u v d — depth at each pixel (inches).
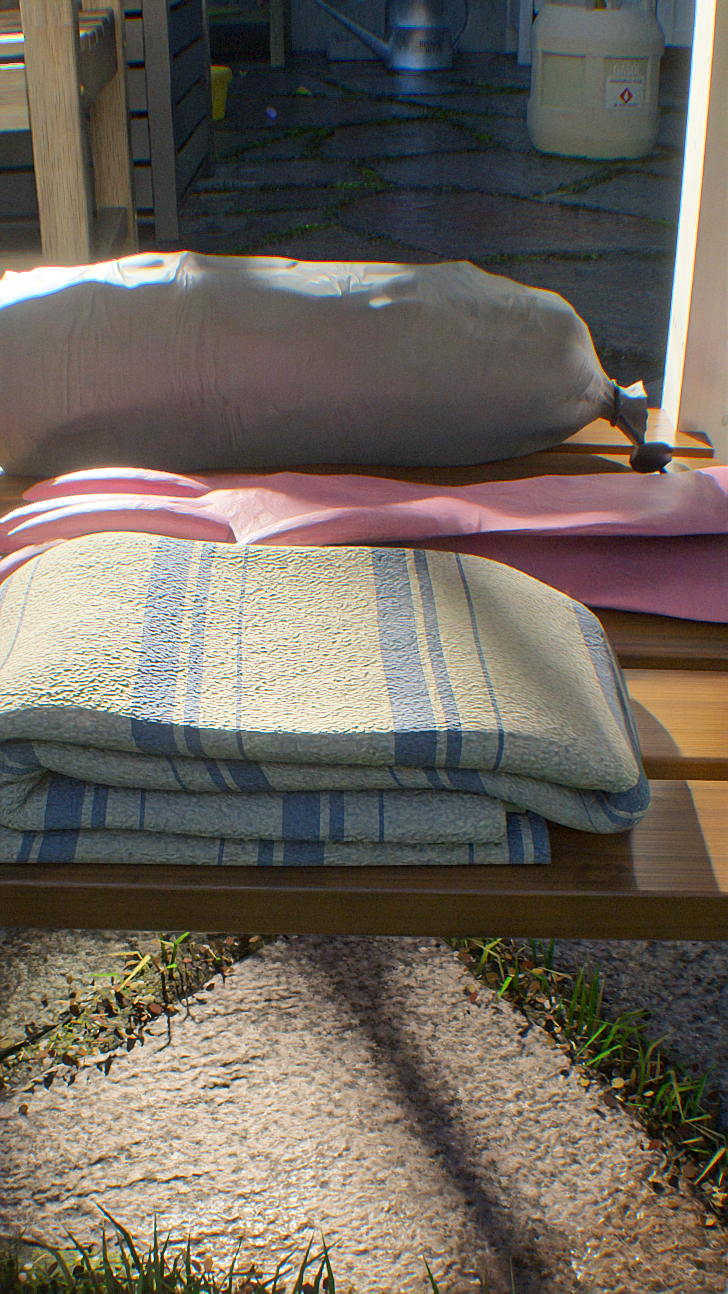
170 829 16.78
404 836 16.66
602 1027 27.71
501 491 23.25
